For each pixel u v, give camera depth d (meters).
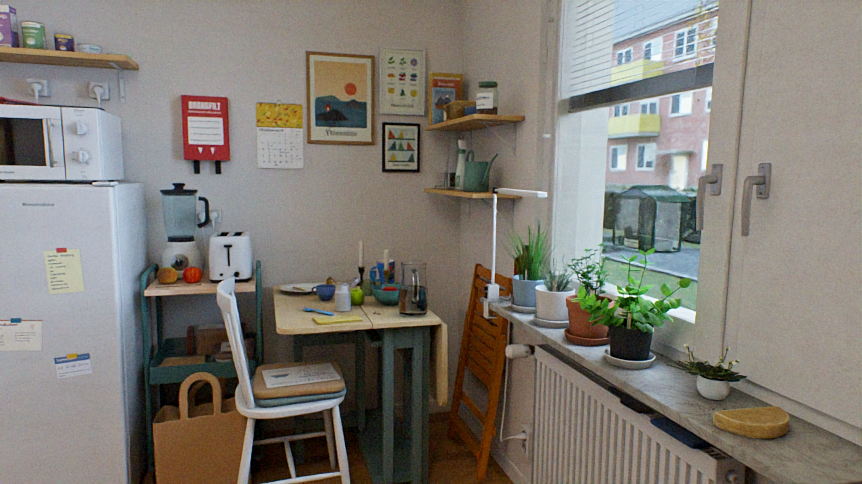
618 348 1.457
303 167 2.772
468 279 2.928
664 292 1.381
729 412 1.118
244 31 2.638
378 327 2.096
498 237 2.542
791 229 1.161
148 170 2.600
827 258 1.091
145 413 2.467
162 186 2.624
